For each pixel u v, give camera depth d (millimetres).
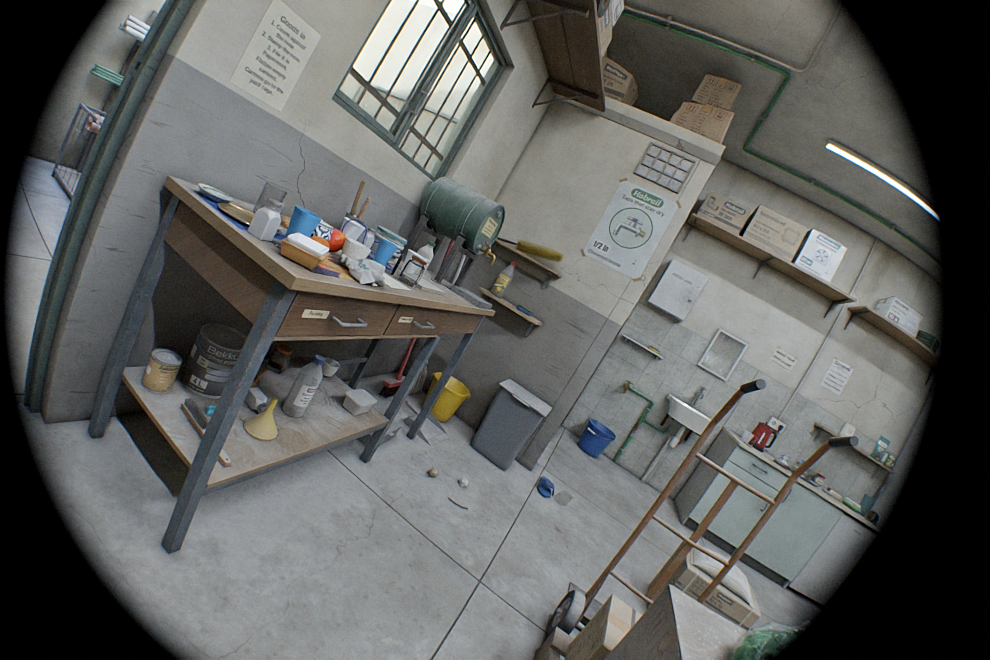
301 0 1085
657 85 3312
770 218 3345
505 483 2363
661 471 3741
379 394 2572
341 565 1243
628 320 3968
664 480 3723
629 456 3851
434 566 1457
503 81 2250
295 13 1093
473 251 2067
